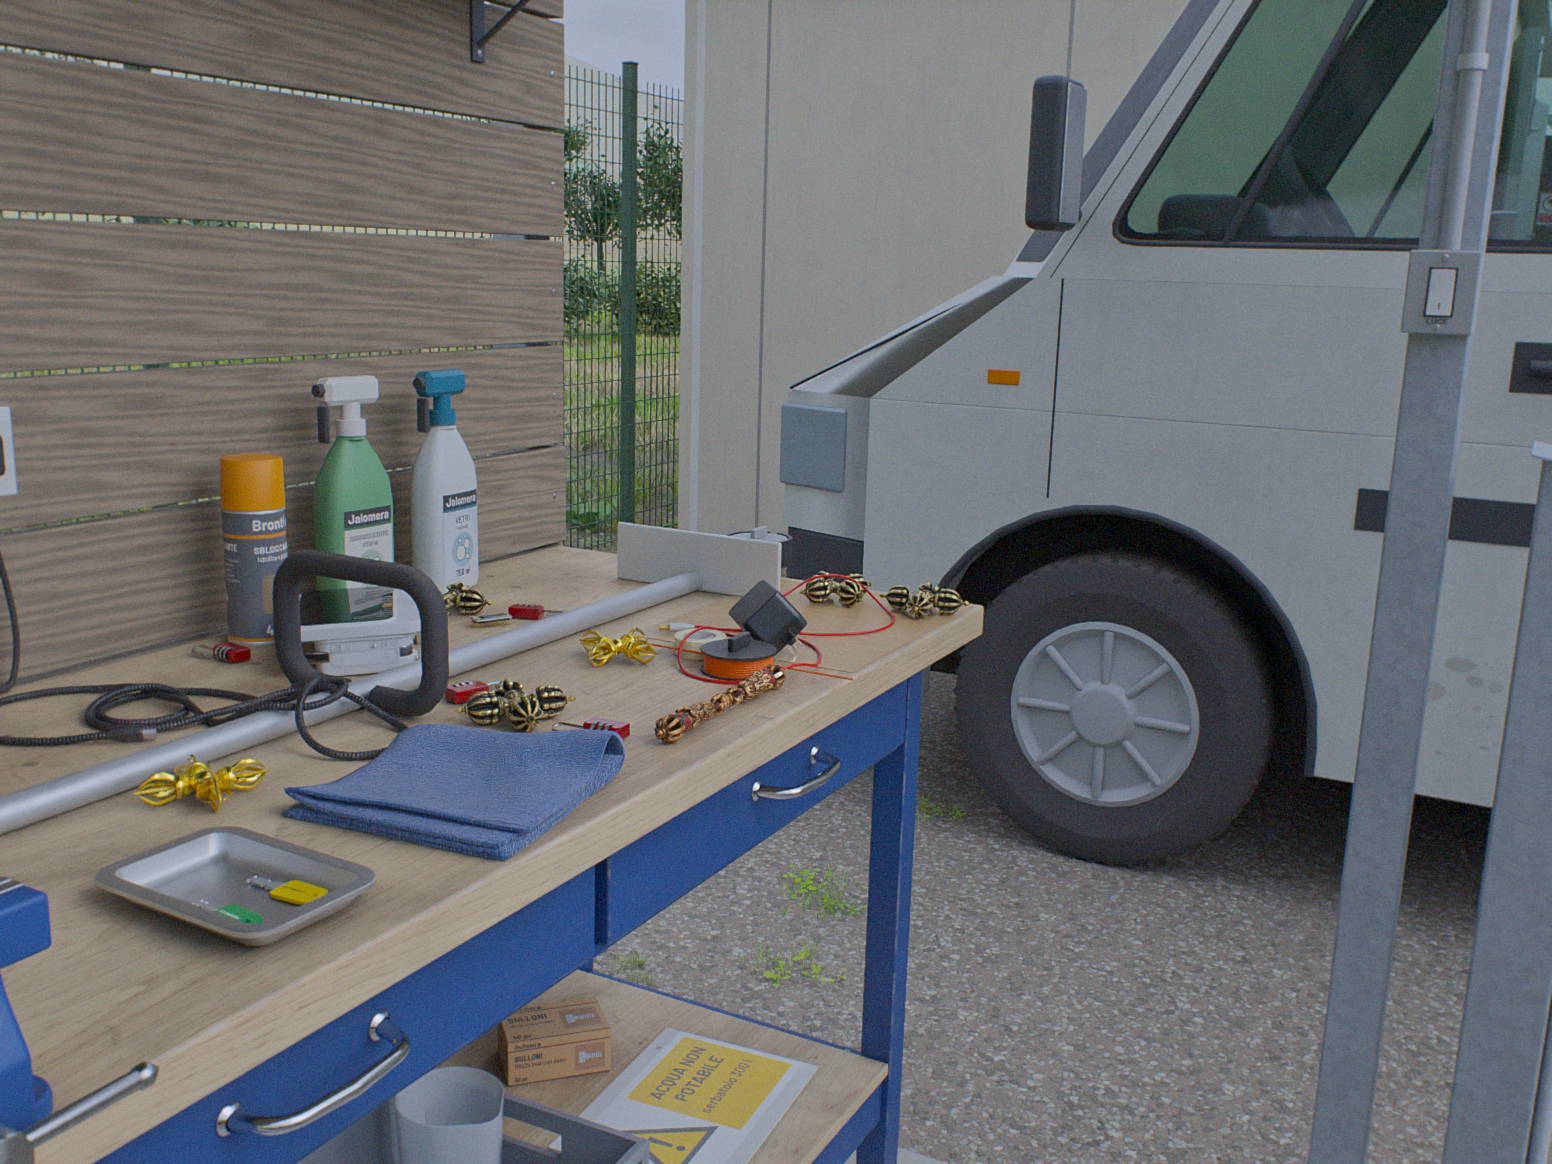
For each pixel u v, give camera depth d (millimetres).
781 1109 1775
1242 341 2794
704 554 1832
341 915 919
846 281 5870
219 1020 790
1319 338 2727
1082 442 2979
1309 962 2742
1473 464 2641
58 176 1362
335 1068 952
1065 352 2962
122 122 1415
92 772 1086
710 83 6002
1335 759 2851
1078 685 3107
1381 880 1622
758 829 1458
